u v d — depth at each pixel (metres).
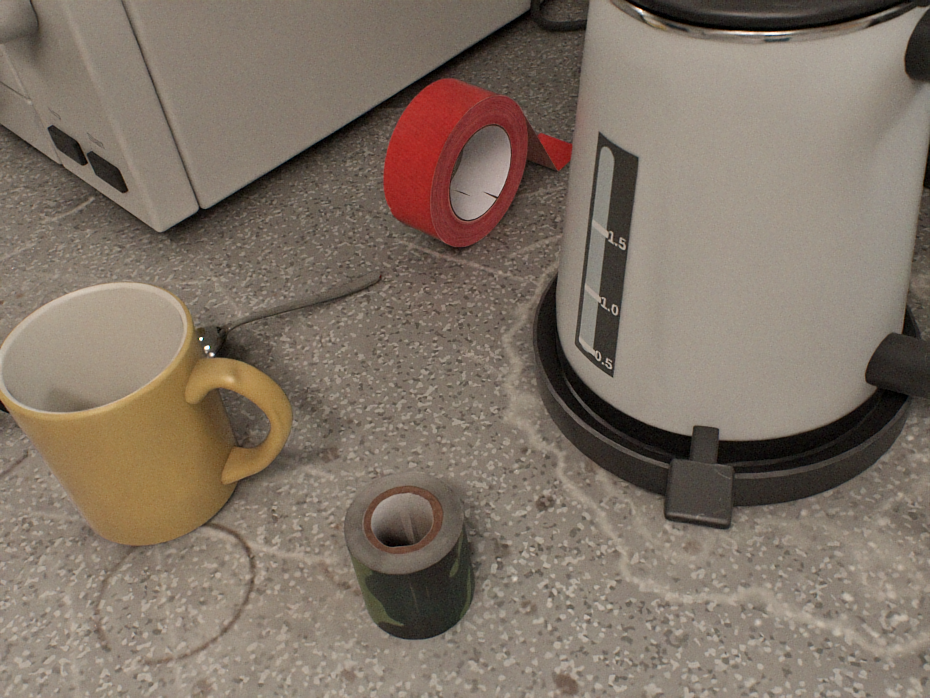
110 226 0.636
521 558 0.437
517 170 0.593
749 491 0.435
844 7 0.314
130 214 0.643
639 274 0.395
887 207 0.372
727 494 0.402
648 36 0.339
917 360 0.409
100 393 0.478
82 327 0.454
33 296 0.594
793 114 0.334
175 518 0.449
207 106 0.583
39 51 0.561
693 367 0.409
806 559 0.424
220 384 0.414
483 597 0.425
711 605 0.413
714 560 0.427
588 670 0.398
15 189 0.674
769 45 0.321
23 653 0.430
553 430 0.485
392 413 0.503
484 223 0.588
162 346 0.468
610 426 0.465
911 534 0.429
